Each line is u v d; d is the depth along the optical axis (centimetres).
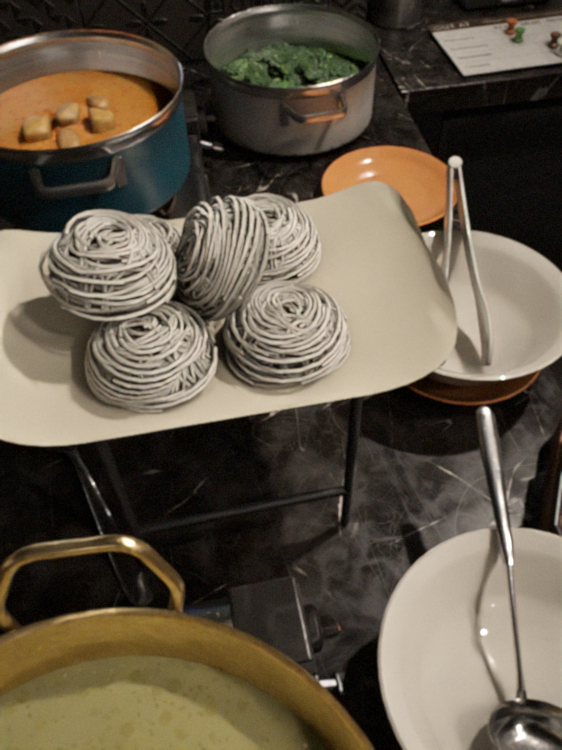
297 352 47.7
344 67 106.6
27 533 65.5
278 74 105.7
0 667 40.1
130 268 46.9
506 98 118.8
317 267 57.3
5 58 82.3
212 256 47.9
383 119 109.3
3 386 48.0
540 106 125.7
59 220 74.7
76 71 87.0
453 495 67.2
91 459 70.6
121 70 86.5
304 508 66.6
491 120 125.4
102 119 77.6
